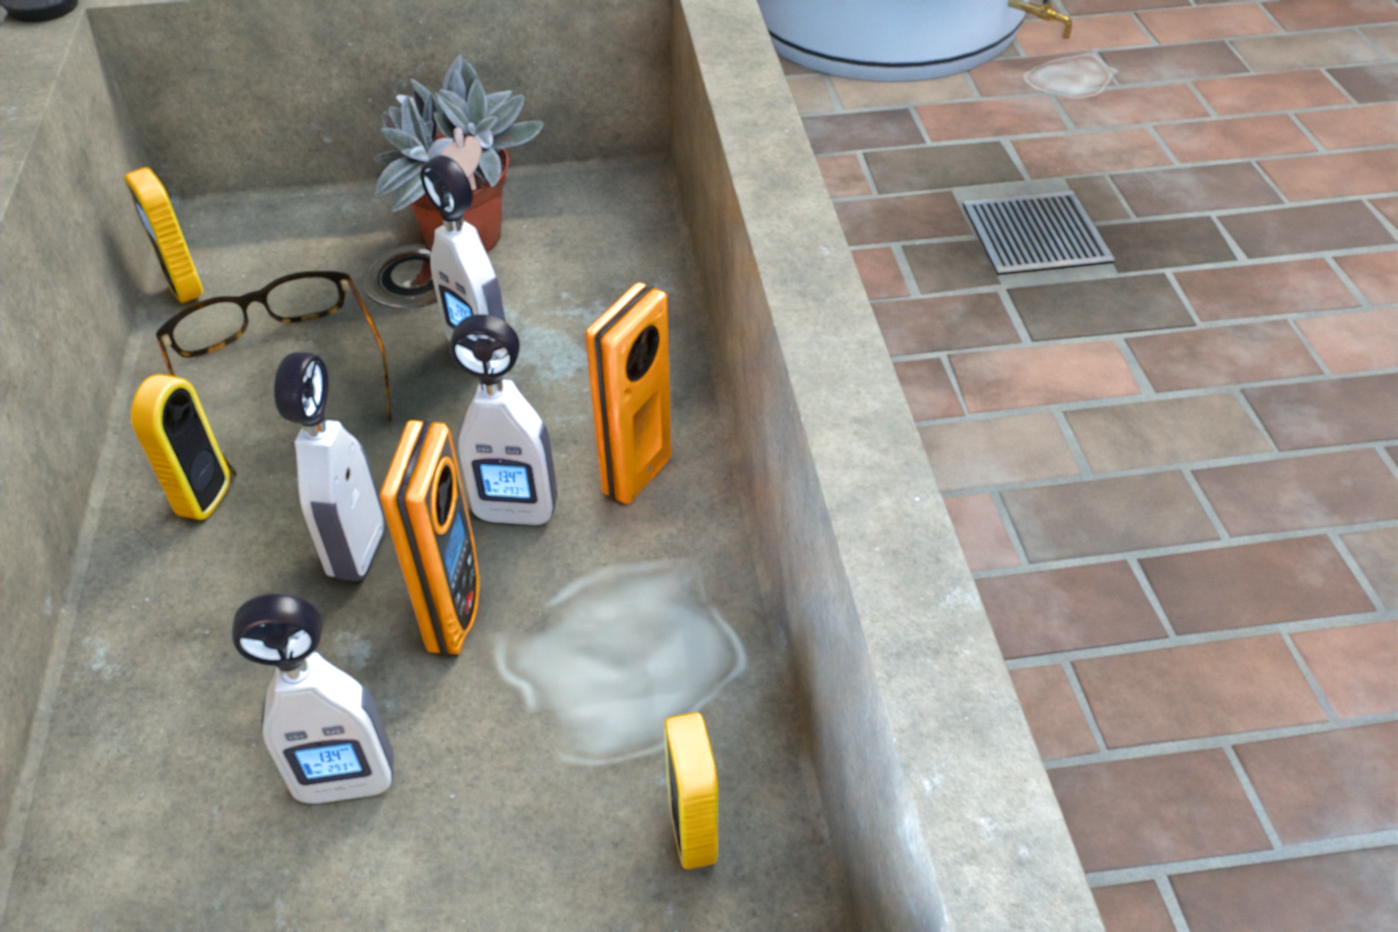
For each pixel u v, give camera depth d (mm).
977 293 2009
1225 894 1323
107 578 767
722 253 829
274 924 618
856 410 620
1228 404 1829
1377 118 2344
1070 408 1830
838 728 600
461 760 679
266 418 862
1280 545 1645
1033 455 1761
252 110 990
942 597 541
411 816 657
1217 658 1526
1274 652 1531
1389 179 2209
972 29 2401
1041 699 1488
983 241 2094
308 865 639
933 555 557
